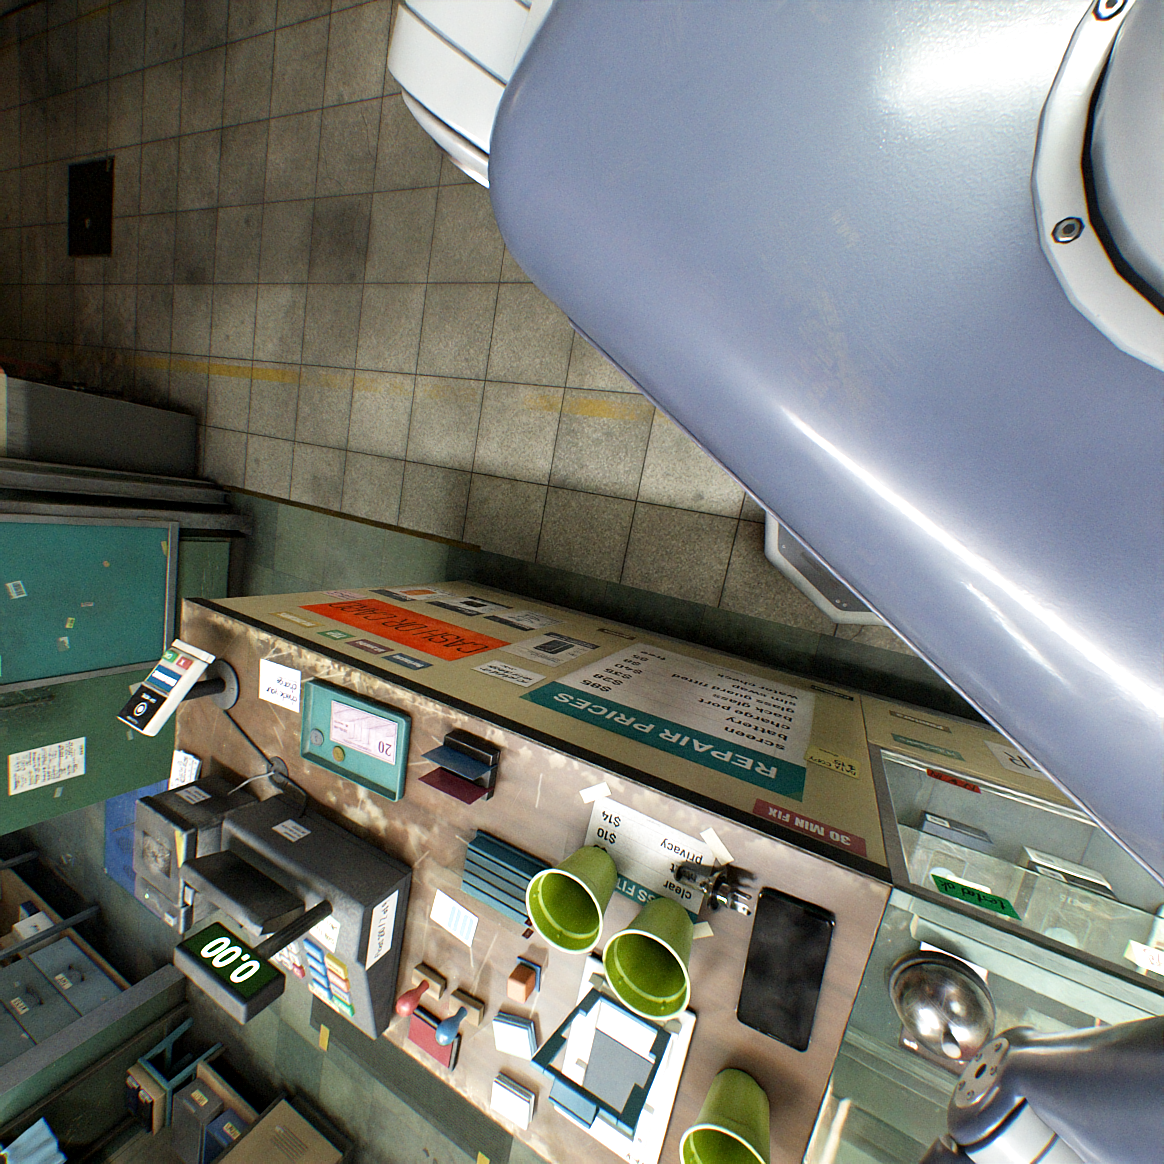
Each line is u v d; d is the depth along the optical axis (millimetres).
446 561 1869
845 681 1352
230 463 2339
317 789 866
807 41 91
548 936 590
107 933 3226
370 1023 786
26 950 3049
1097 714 87
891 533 97
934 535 92
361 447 1997
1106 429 79
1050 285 80
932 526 92
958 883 552
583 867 596
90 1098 2565
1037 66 79
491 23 171
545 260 128
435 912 773
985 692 103
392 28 1777
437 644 1010
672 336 111
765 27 93
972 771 870
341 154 1918
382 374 1923
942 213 85
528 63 115
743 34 95
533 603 1569
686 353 111
